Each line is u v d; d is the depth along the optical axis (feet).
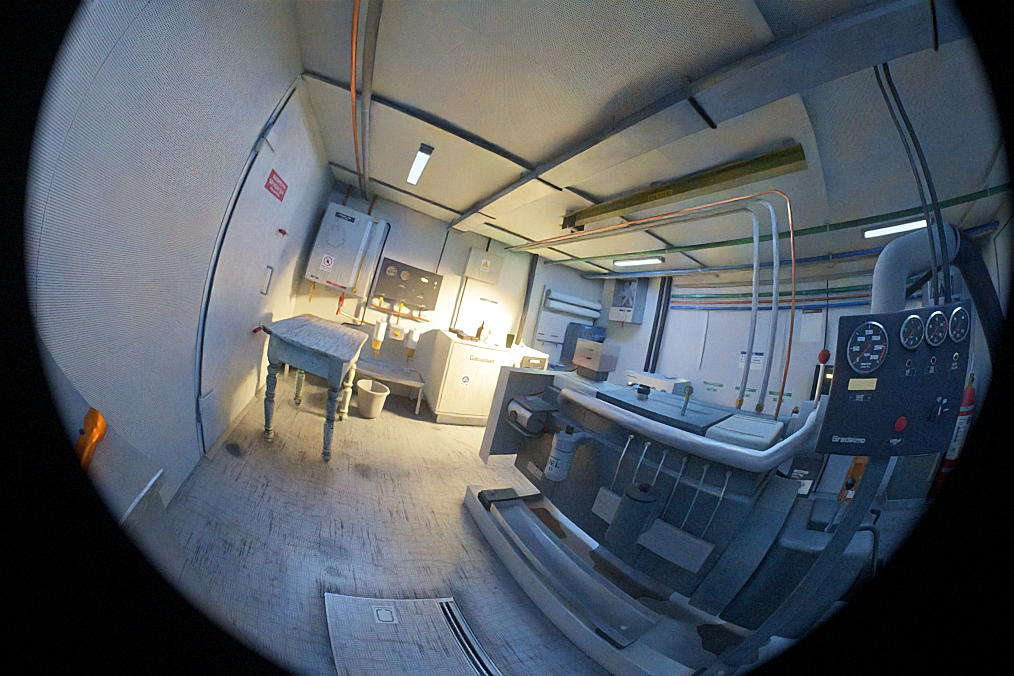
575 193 5.538
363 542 1.962
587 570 1.755
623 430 2.928
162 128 0.961
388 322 8.911
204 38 1.004
